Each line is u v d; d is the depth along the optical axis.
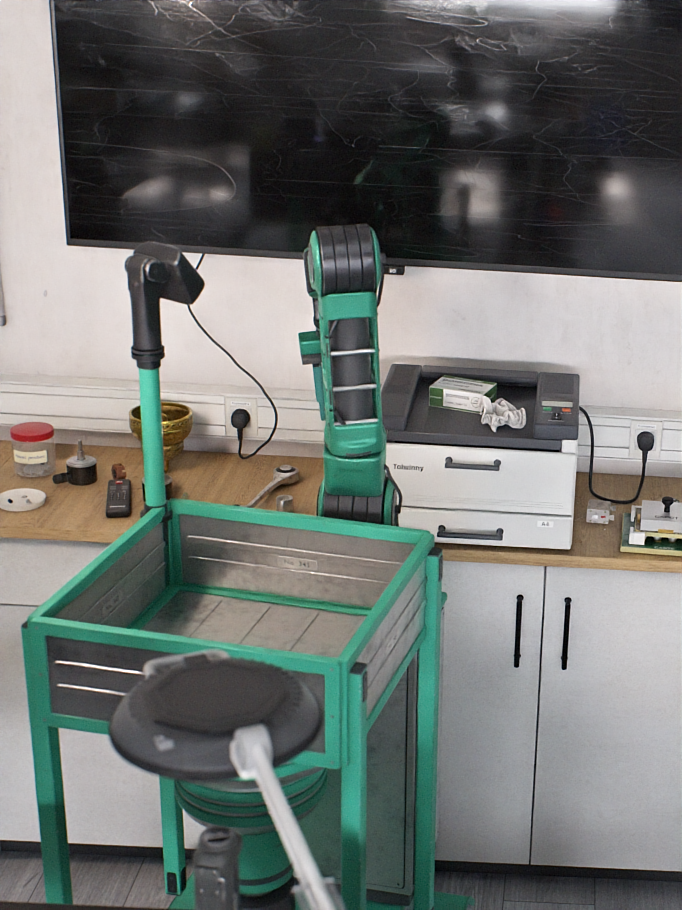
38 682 2.197
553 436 2.881
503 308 3.213
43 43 2.999
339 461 2.557
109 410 3.238
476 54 2.930
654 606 3.014
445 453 2.875
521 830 3.211
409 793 2.755
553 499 2.912
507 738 3.125
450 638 3.036
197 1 2.888
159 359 2.447
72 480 3.106
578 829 3.212
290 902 2.557
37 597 2.993
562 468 2.888
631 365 3.263
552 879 3.319
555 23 2.910
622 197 3.037
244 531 2.573
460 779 3.162
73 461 3.105
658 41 2.924
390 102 2.963
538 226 3.058
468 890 3.266
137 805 3.178
